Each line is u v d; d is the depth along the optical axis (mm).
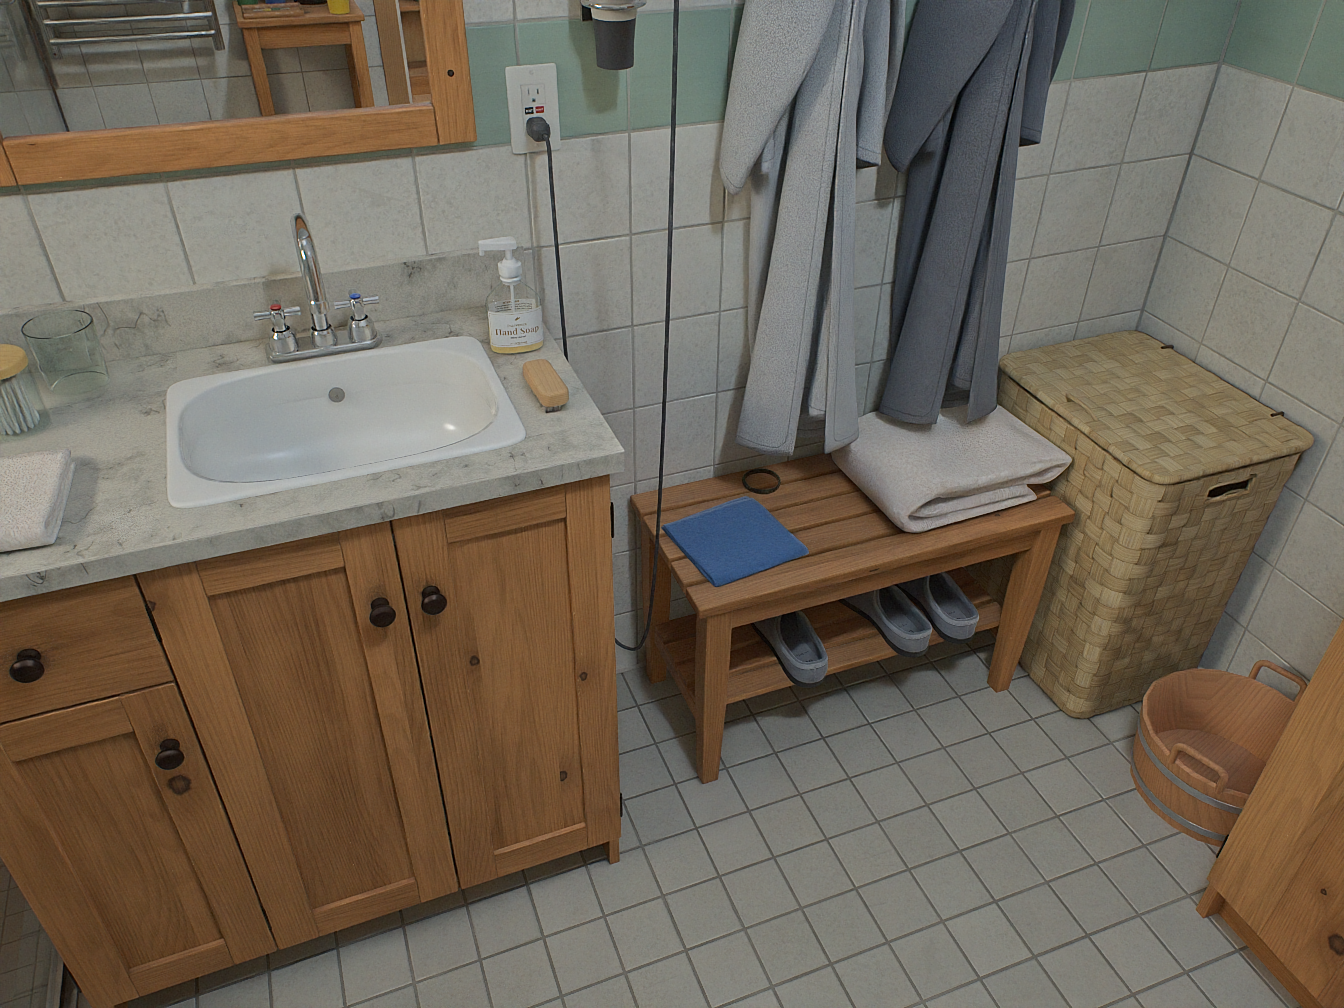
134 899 1400
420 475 1203
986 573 2197
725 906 1719
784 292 1595
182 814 1335
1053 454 1828
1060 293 2003
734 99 1465
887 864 1786
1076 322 2065
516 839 1628
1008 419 1942
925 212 1733
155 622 1164
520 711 1471
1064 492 1894
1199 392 1894
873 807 1880
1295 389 1828
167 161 1295
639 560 1991
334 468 1436
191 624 1182
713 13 1461
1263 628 2001
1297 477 1861
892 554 1745
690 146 1557
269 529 1133
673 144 1250
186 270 1395
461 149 1438
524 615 1371
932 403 1802
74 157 1258
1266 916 1559
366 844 1507
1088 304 2047
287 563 1183
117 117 1261
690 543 1745
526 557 1317
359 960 1641
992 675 2103
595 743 1555
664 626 2012
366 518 1170
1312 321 1771
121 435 1264
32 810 1246
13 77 1203
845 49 1383
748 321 1750
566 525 1306
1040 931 1692
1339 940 1446
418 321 1515
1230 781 1921
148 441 1254
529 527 1292
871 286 1829
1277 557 1937
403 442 1482
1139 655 1976
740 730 2020
